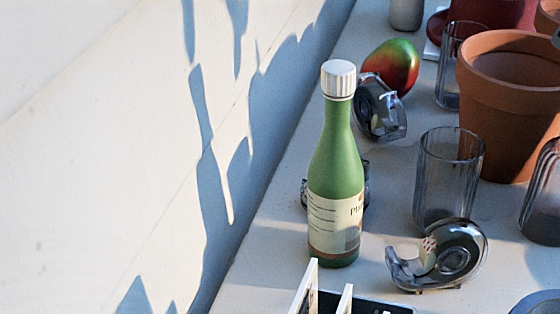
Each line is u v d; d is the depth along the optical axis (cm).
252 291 60.0
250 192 73.1
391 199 71.3
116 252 43.1
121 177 42.5
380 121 76.7
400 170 75.4
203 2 52.0
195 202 57.4
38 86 32.0
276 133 80.6
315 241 60.7
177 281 55.7
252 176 73.0
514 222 69.5
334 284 61.2
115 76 40.3
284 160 75.7
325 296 53.2
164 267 52.7
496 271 63.7
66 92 35.5
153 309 51.6
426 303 60.0
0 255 31.8
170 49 47.3
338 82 49.4
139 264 48.2
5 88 29.7
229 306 58.5
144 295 49.7
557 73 72.8
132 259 45.5
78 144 37.2
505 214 70.4
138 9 42.0
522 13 92.8
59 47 33.2
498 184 74.4
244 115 67.7
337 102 51.0
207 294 63.4
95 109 38.5
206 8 52.8
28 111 32.5
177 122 50.0
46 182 34.7
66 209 36.8
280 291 60.2
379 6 110.7
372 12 108.7
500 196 72.7
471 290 61.6
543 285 62.6
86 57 36.9
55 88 34.5
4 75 29.5
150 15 43.7
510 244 66.8
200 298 61.6
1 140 30.8
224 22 57.0
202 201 59.1
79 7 34.5
